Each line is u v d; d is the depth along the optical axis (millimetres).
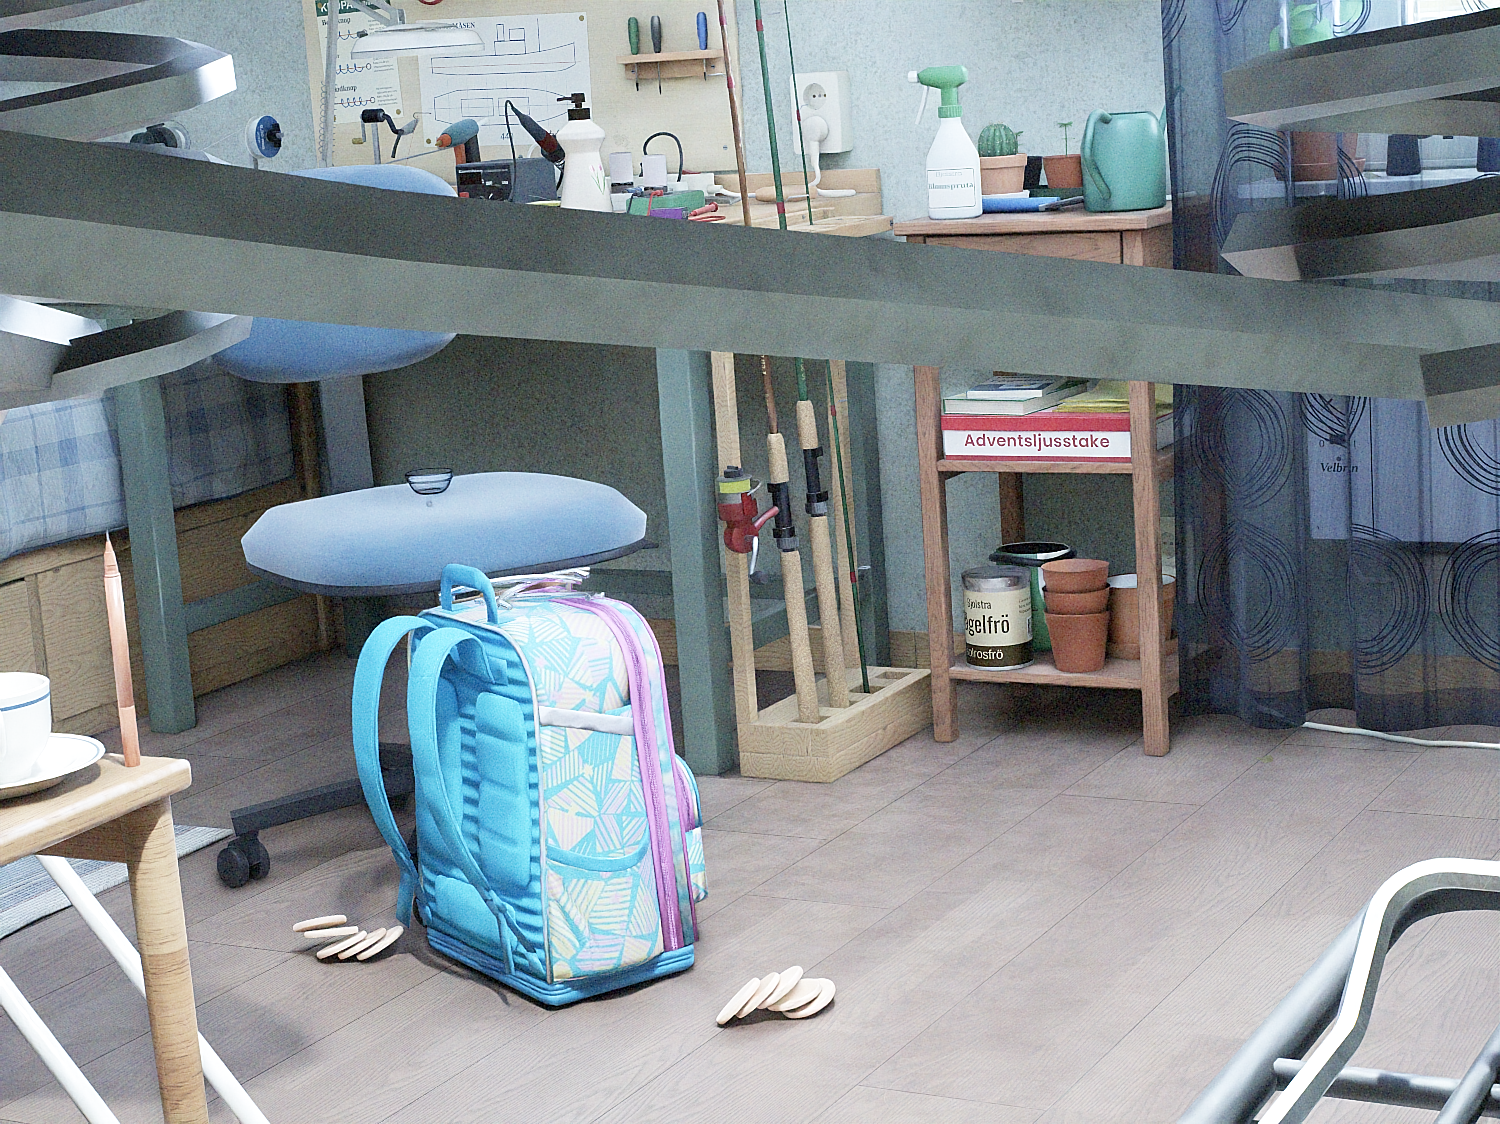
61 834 1679
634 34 4236
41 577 4140
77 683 4215
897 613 4255
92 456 4175
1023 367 144
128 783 1737
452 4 4411
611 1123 2584
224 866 3404
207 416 4414
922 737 3901
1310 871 3186
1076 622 3742
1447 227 151
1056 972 2908
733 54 4191
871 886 3242
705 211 3872
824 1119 2559
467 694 2944
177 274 111
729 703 3793
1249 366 152
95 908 2364
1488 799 3419
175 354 208
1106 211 3657
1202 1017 2750
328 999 2980
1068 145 3977
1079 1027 2746
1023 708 4026
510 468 4545
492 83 4403
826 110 4106
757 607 4372
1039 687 4145
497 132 4417
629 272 128
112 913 3339
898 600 4250
